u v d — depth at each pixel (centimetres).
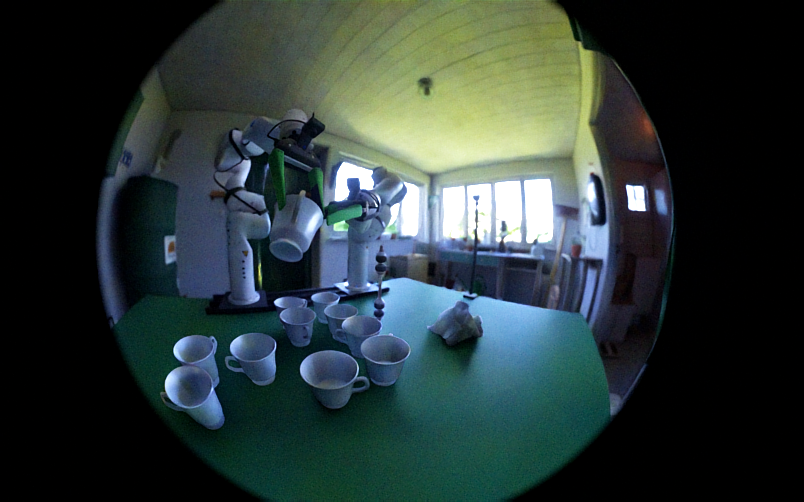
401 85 101.6
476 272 243.6
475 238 74.6
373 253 229.0
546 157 153.0
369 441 12.4
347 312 44.8
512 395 17.1
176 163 66.9
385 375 23.4
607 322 58.5
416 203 302.9
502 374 23.6
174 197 56.1
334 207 40.3
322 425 14.1
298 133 30.5
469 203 266.3
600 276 61.7
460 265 265.5
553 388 13.7
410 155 232.9
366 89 107.2
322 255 180.6
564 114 71.4
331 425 14.4
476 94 96.6
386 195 66.2
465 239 255.7
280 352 29.3
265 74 69.7
